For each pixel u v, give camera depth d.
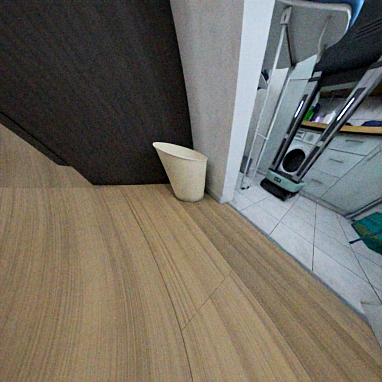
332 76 0.715
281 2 0.459
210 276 0.333
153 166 0.579
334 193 1.333
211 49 0.367
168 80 0.467
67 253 0.298
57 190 0.431
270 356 0.256
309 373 0.263
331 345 0.312
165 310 0.255
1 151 0.509
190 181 0.502
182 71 0.482
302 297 0.376
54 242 0.312
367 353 0.334
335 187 1.306
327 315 0.362
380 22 0.591
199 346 0.234
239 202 0.795
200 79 0.436
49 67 0.353
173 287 0.288
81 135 0.414
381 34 0.591
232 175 0.599
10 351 0.211
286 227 0.721
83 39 0.359
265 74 0.804
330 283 0.465
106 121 0.425
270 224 0.687
